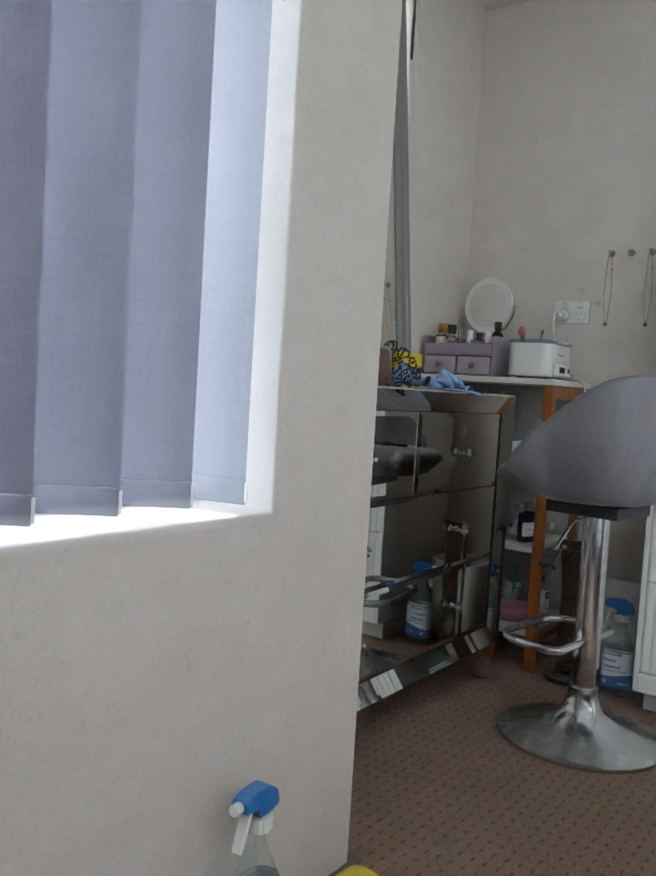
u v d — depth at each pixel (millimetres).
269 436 1167
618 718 2054
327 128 1193
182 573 1031
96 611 926
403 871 1388
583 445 1748
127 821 991
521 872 1406
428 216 2663
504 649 2655
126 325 938
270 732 1204
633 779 1784
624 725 1999
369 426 1349
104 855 966
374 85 1279
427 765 1790
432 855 1441
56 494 940
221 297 1109
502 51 2831
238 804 1068
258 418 1178
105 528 956
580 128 2676
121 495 948
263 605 1166
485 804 1634
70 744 913
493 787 1707
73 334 932
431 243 2693
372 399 1350
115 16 914
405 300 2379
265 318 1169
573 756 1842
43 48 828
